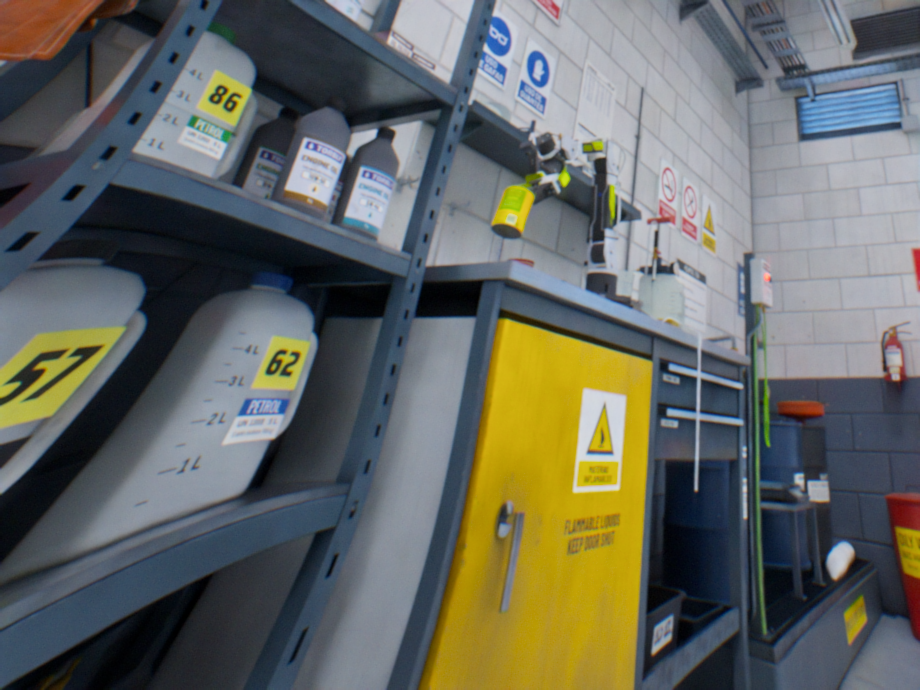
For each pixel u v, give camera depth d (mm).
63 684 1043
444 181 1364
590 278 1810
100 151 818
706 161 4011
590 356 1430
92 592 814
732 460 2102
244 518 907
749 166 4831
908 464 3414
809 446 3361
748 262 2599
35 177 818
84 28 954
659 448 1648
